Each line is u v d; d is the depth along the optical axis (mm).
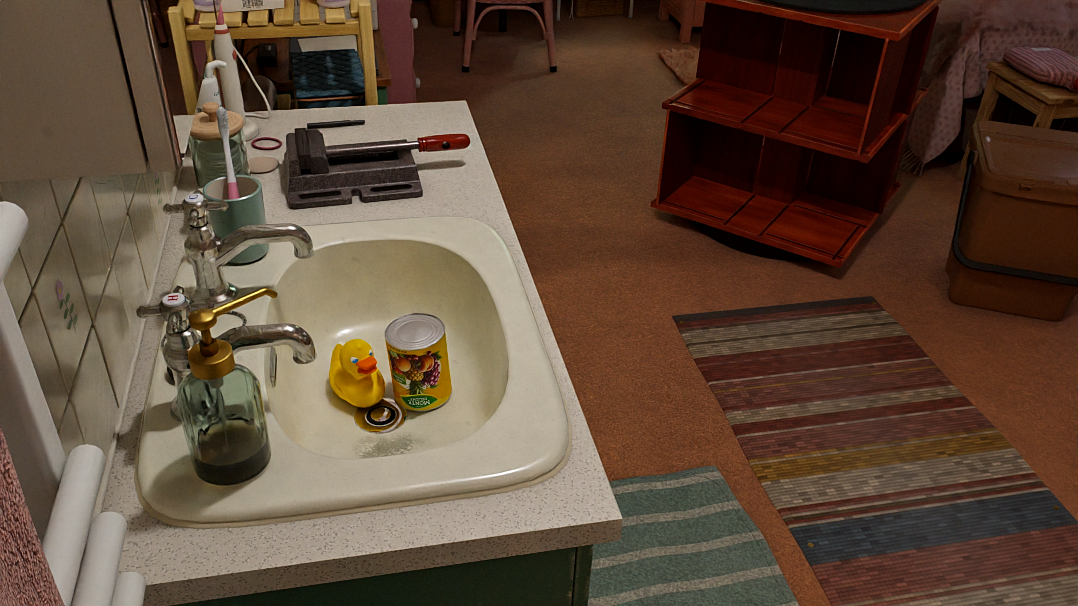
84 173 602
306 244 1122
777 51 2855
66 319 829
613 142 3662
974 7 3176
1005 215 2543
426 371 1144
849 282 2857
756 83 2942
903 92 2816
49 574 451
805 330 2632
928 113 3385
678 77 4230
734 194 3121
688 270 2889
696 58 4385
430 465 913
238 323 1100
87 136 589
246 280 1177
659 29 4847
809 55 2804
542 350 1073
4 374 521
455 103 1709
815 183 3117
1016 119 3546
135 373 1039
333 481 891
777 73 2888
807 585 1896
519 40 4641
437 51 4474
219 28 1457
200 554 831
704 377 2448
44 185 804
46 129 581
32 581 431
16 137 580
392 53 3169
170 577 809
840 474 2158
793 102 2893
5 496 413
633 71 4323
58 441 581
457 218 1323
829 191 3102
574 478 922
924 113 3400
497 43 4594
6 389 527
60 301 816
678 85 4192
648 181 3389
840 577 1910
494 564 896
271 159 1486
